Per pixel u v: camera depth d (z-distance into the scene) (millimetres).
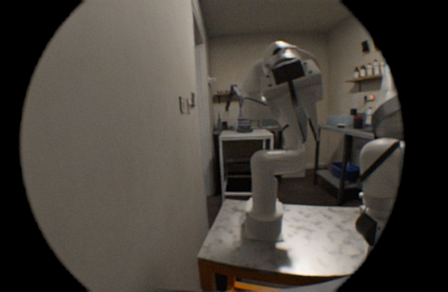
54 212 165
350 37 2006
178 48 766
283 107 258
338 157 2616
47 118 165
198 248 1001
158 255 436
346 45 2137
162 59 552
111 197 274
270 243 496
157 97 501
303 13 2007
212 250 489
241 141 3061
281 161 487
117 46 302
